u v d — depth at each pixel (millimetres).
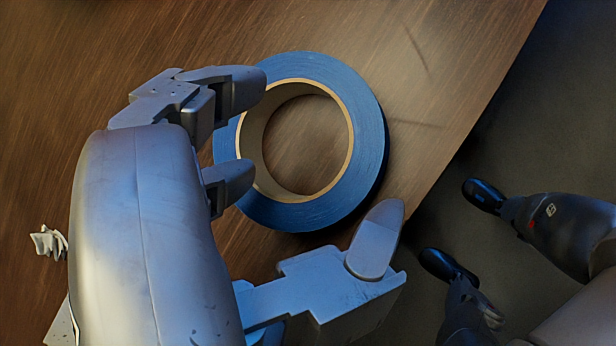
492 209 879
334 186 215
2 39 438
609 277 60
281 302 91
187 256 71
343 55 252
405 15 237
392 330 1005
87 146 84
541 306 858
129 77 322
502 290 903
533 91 887
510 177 908
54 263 363
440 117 229
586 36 825
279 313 87
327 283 99
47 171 369
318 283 98
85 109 345
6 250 412
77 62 355
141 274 64
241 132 239
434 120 230
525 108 896
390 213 135
